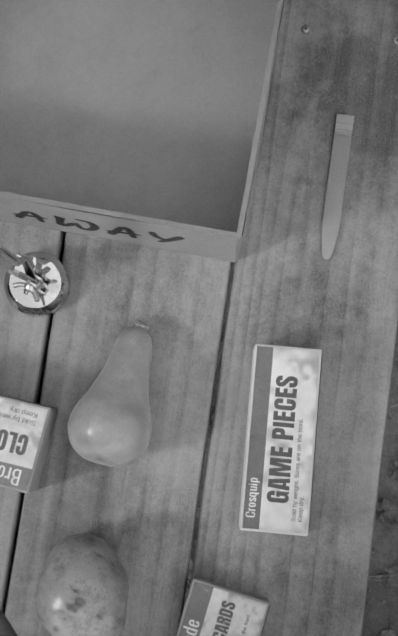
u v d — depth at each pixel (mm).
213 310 1015
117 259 1021
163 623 986
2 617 329
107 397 950
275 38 918
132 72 1035
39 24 1040
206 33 1038
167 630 986
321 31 1042
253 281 1018
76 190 1024
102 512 997
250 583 989
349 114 1033
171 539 994
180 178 1024
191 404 1006
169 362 1010
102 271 1020
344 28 1042
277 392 966
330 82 1037
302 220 1023
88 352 1012
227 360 1010
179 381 1008
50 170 1026
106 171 1025
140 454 960
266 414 964
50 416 965
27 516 997
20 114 1031
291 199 1025
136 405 954
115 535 995
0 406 957
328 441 1002
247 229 1023
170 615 987
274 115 1034
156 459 1001
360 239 1021
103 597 924
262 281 1018
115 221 921
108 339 1013
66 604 920
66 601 920
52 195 1023
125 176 1025
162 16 1040
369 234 1021
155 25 1039
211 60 1036
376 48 1040
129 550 993
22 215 969
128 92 1033
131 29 1039
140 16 1040
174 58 1036
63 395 1008
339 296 1016
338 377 1008
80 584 922
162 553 993
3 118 1031
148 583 990
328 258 1016
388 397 1008
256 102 1031
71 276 1019
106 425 938
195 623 964
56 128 1030
